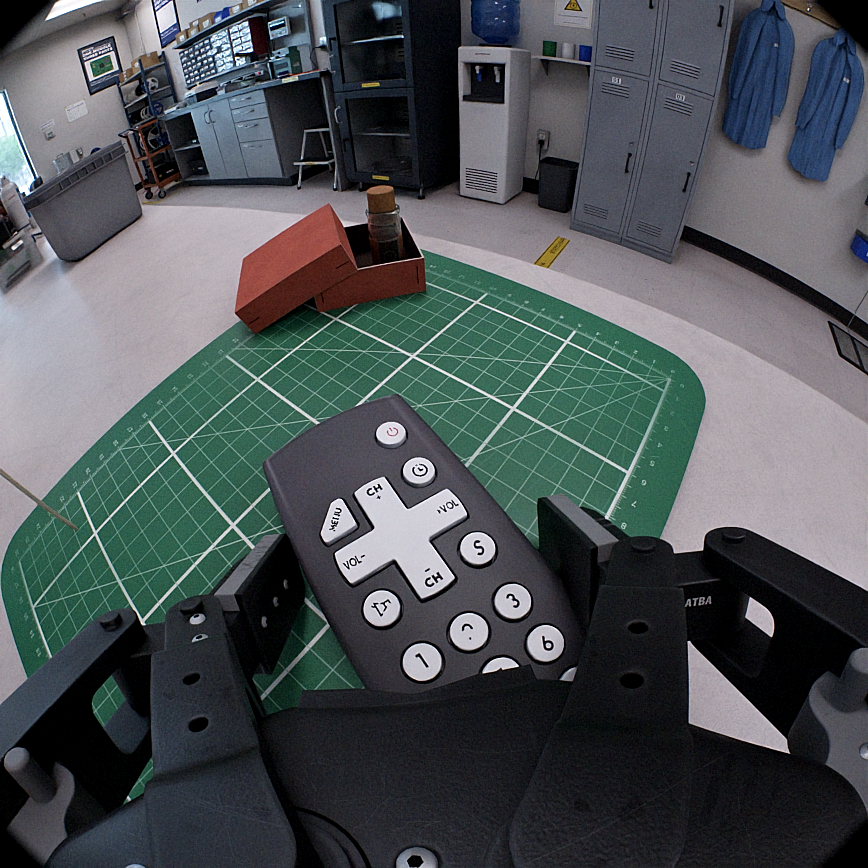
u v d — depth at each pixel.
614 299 0.198
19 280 0.348
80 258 0.318
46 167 2.473
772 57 0.805
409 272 0.187
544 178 1.958
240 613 0.072
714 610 0.058
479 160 1.964
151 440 0.149
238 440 0.147
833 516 0.114
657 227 1.639
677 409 0.148
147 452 0.146
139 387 0.174
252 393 0.162
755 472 0.131
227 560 0.118
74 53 1.799
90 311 0.235
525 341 0.173
